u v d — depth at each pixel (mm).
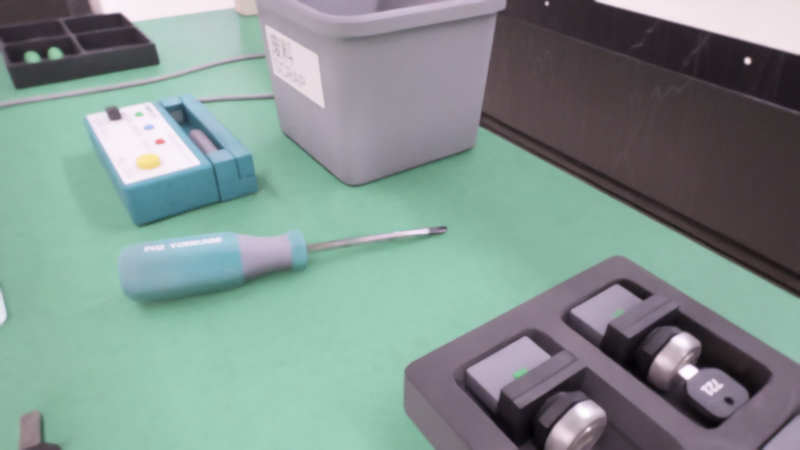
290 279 347
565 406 229
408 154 446
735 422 233
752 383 266
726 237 489
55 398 273
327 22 351
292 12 380
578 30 696
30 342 302
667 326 282
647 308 274
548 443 227
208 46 715
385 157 434
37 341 302
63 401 271
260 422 263
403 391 264
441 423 237
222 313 322
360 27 354
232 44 723
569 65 550
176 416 265
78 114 541
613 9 642
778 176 427
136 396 274
